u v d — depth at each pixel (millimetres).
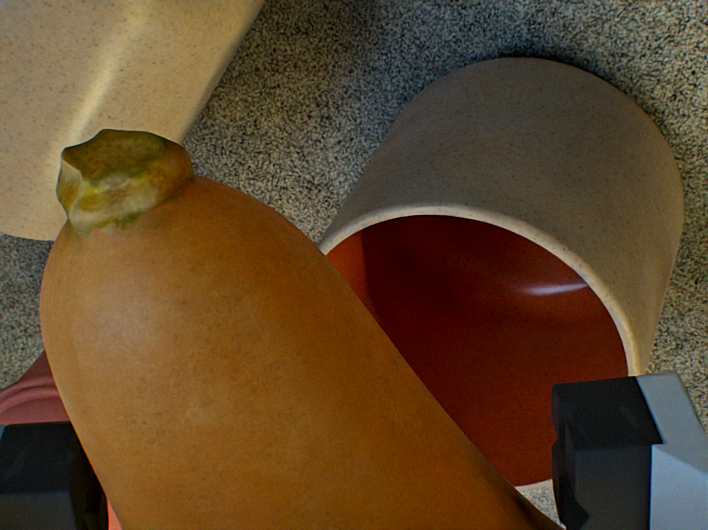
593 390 164
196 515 145
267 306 141
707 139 359
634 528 158
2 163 330
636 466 154
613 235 309
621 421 158
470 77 349
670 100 356
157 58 314
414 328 378
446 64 370
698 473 147
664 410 159
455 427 164
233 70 391
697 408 406
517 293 399
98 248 142
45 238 351
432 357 374
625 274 305
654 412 159
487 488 160
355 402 147
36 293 463
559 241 294
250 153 405
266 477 143
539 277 396
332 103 387
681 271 382
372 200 310
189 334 139
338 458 145
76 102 318
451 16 362
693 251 378
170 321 139
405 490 149
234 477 143
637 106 350
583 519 158
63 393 149
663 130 361
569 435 157
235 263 141
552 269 394
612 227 310
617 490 156
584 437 155
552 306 395
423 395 159
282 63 385
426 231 397
